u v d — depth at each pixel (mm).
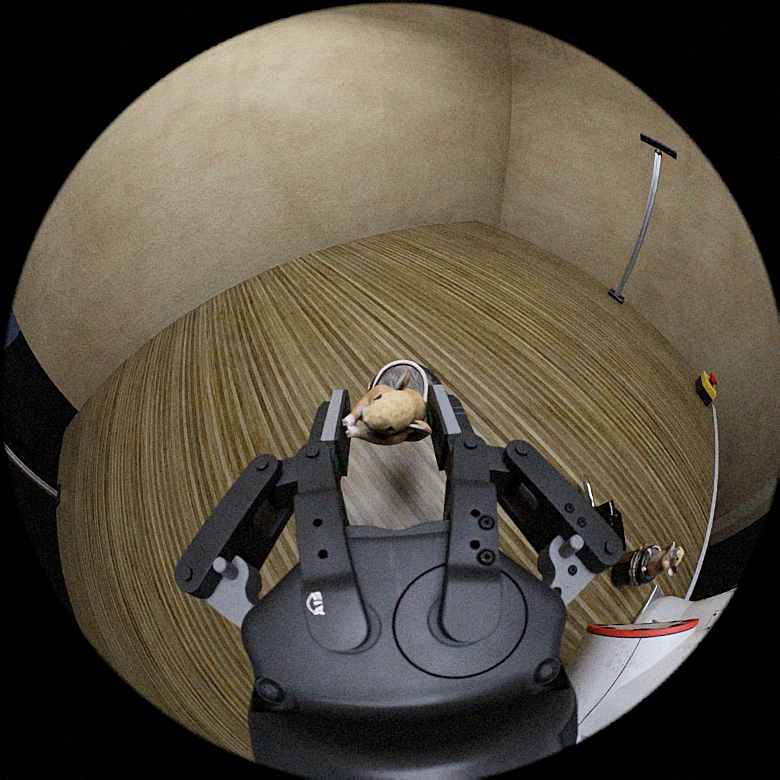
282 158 395
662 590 97
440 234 702
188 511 208
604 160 382
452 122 508
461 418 102
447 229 747
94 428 264
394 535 59
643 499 195
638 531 171
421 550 54
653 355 372
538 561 57
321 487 69
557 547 53
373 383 146
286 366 344
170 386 330
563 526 55
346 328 391
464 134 573
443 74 286
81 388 300
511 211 983
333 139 421
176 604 128
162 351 397
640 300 664
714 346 345
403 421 95
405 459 259
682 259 352
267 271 570
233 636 125
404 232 710
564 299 473
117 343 377
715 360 357
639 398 297
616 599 126
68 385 243
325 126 372
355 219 685
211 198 359
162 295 432
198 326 437
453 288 468
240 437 274
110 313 314
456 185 777
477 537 50
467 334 379
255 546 63
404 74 270
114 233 197
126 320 372
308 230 620
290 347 369
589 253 780
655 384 316
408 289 464
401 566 50
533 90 296
